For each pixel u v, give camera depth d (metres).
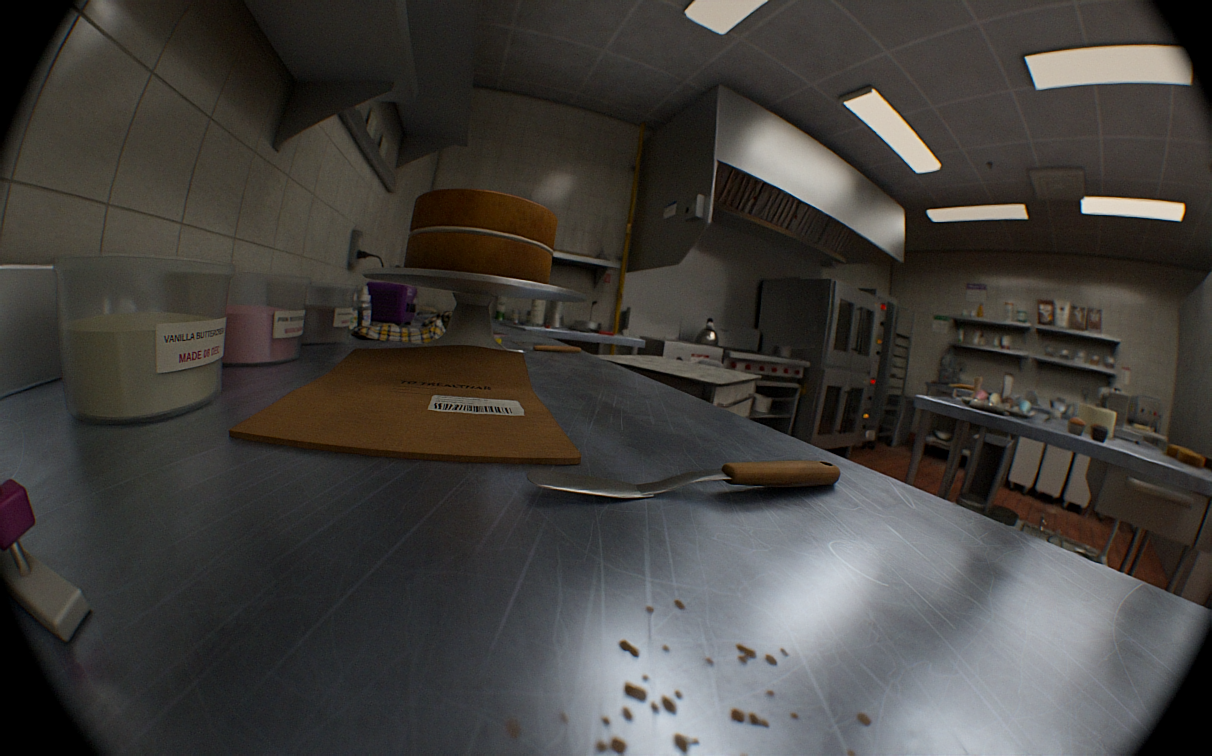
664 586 0.110
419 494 0.143
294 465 0.132
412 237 0.388
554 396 0.384
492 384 0.368
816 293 2.857
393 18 0.303
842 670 0.067
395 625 0.071
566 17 1.513
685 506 0.173
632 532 0.144
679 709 0.061
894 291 4.485
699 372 1.061
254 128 0.327
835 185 2.326
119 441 0.068
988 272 3.042
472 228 0.371
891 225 2.699
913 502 0.181
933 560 0.115
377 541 0.103
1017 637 0.052
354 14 0.270
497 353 0.436
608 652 0.079
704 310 3.311
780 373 2.812
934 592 0.093
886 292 4.524
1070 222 1.468
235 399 0.180
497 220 0.379
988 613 0.070
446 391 0.315
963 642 0.062
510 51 1.846
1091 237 1.375
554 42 1.758
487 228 0.378
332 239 0.816
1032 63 0.557
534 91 2.372
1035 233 2.037
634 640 0.084
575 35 1.683
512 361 0.429
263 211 0.440
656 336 3.029
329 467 0.142
